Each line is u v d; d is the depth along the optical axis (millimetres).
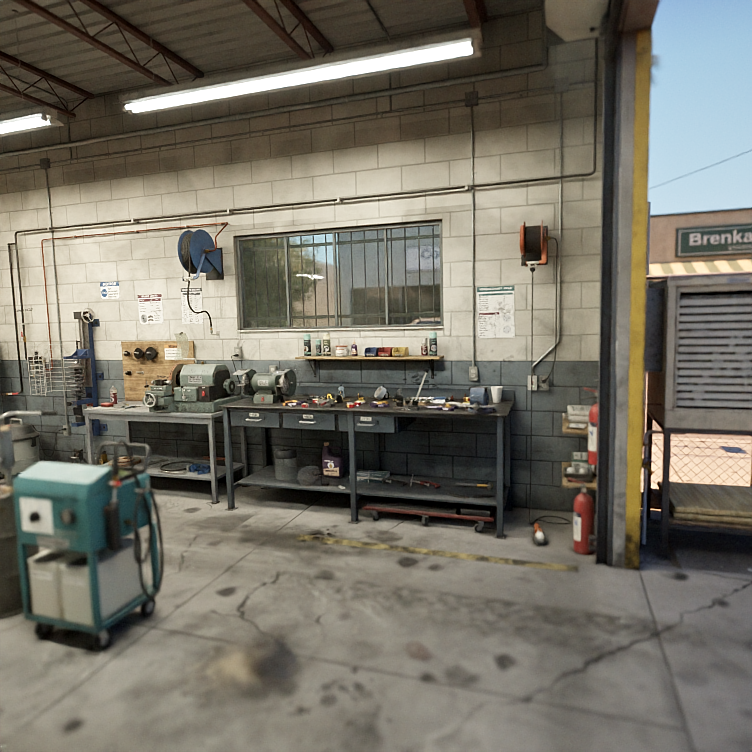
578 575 422
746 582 3226
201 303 5354
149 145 5364
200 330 5396
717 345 3364
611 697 2294
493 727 2144
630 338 3295
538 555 3655
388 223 4700
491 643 2692
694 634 2724
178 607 3108
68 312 5912
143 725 2202
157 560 3025
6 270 6137
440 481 4607
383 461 4917
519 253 4360
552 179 4167
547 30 3335
